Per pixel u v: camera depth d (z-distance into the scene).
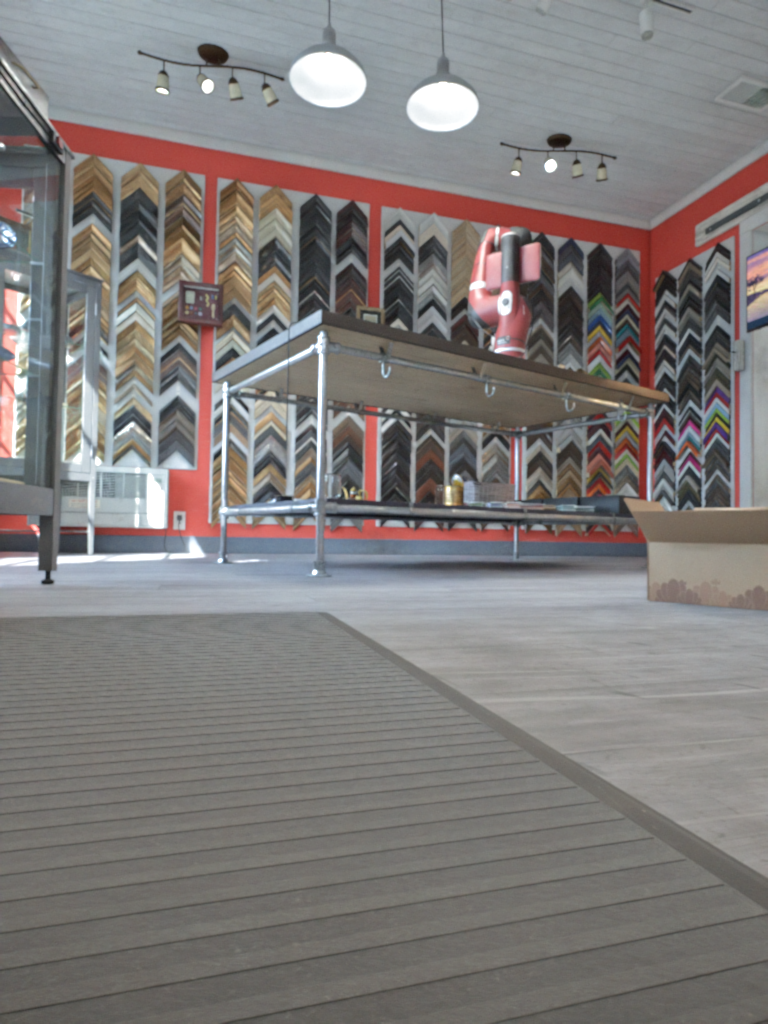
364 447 4.464
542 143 4.224
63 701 0.499
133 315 4.026
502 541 4.765
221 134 4.189
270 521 4.260
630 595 1.595
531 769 0.370
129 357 4.008
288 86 3.725
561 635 0.922
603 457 5.014
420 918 0.224
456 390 2.981
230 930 0.215
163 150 4.132
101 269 3.975
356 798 0.325
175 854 0.266
